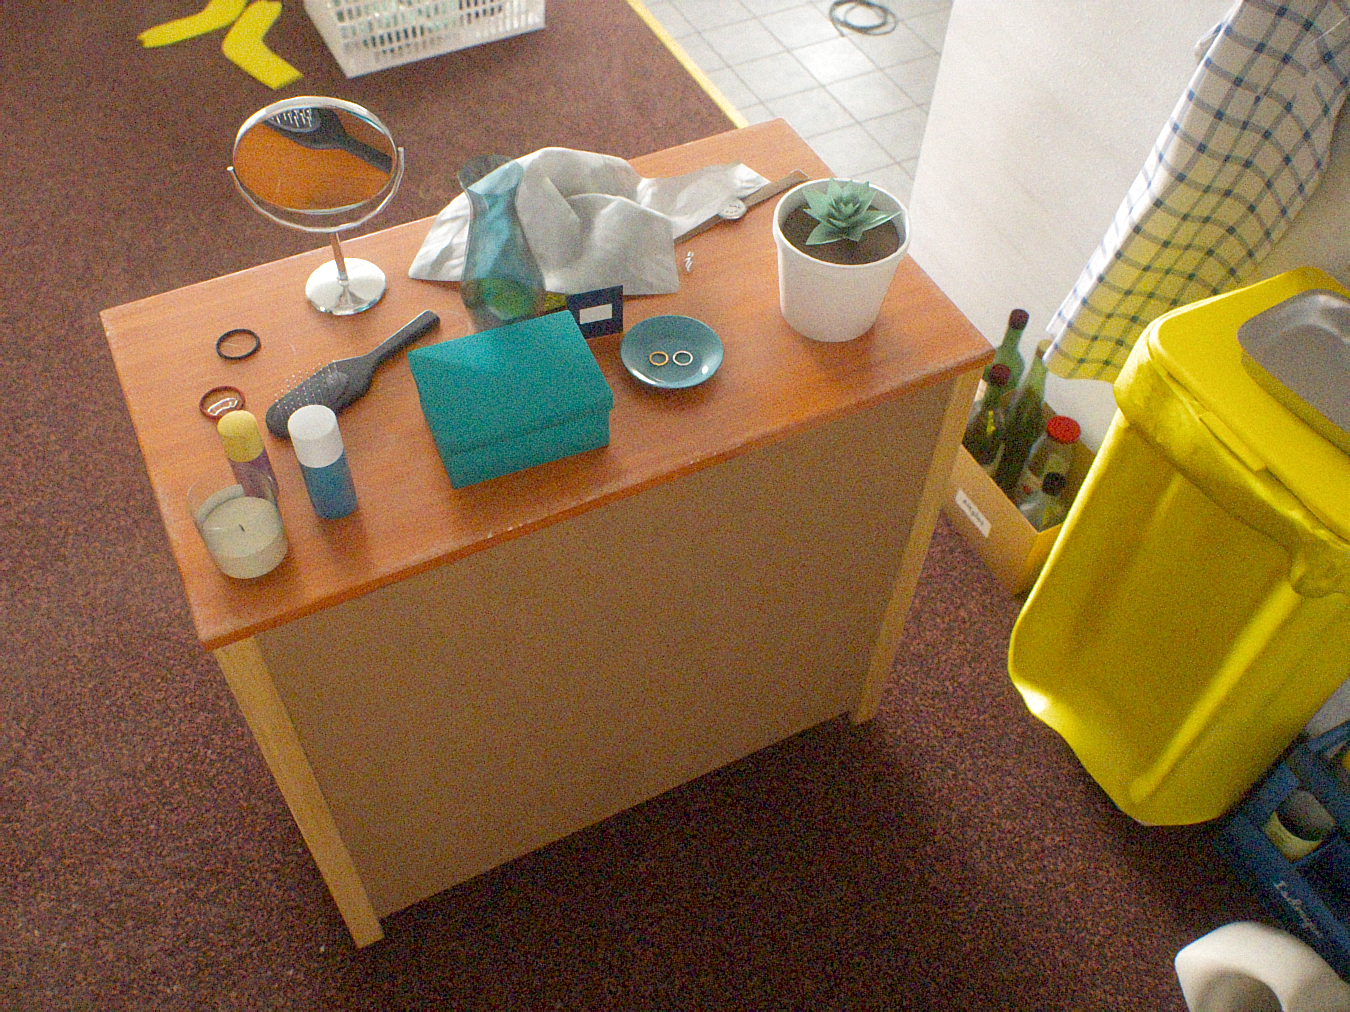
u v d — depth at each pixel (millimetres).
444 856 1635
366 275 1371
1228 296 1505
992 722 1946
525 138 2866
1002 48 1985
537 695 1437
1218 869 1803
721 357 1287
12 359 2410
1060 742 1926
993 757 1909
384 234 1429
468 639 1289
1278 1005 1650
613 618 1388
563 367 1199
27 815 1833
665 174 1503
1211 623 1563
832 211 1240
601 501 1204
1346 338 1456
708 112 2937
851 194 1255
